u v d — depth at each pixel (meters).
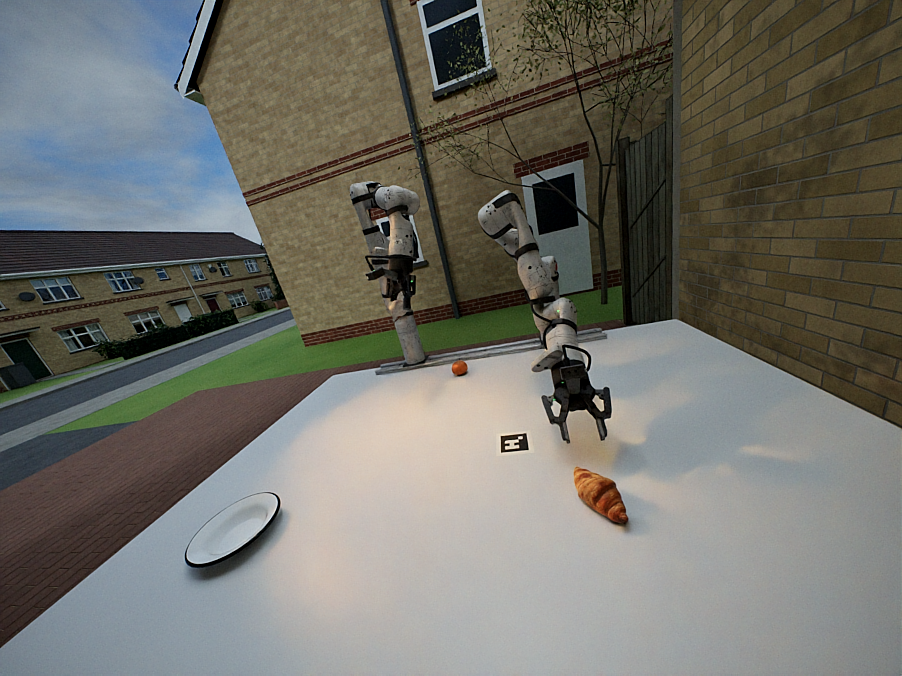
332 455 0.871
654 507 0.497
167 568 0.621
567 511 0.527
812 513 0.433
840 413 0.586
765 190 1.370
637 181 2.707
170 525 0.748
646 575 0.410
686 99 1.798
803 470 0.496
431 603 0.441
